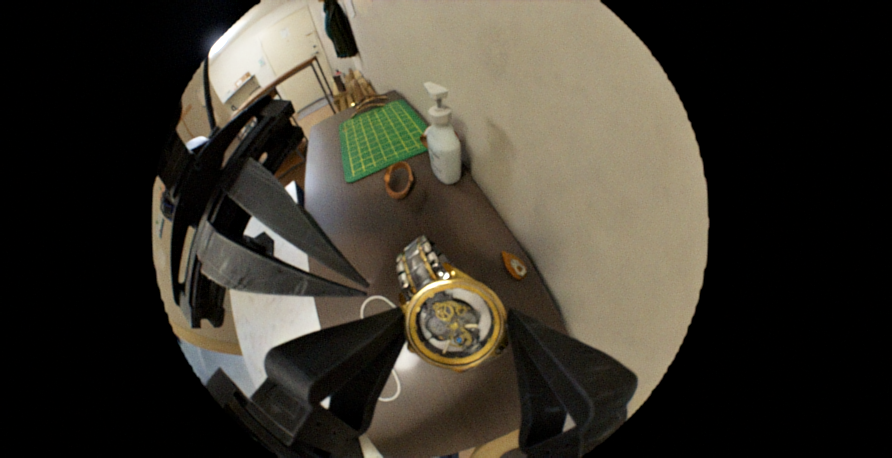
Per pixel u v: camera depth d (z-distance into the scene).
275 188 0.059
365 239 0.307
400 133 0.429
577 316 0.187
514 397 0.165
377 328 0.063
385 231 0.309
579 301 0.179
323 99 2.732
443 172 0.310
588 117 0.094
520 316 0.075
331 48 2.028
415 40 0.267
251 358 0.301
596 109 0.083
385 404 0.180
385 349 0.072
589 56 0.059
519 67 0.126
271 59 1.545
